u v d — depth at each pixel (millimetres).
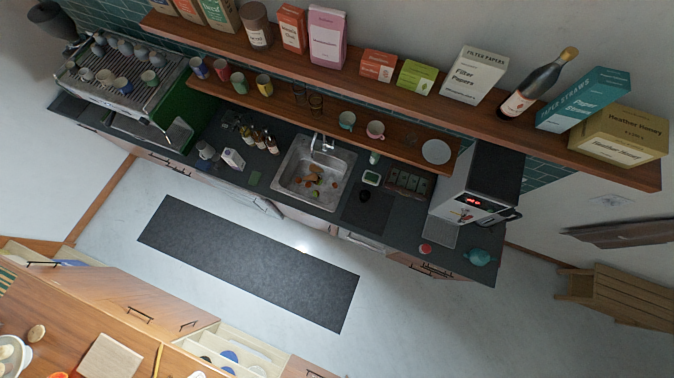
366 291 2269
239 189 1716
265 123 1824
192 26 1062
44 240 2170
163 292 2152
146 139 1677
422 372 2058
